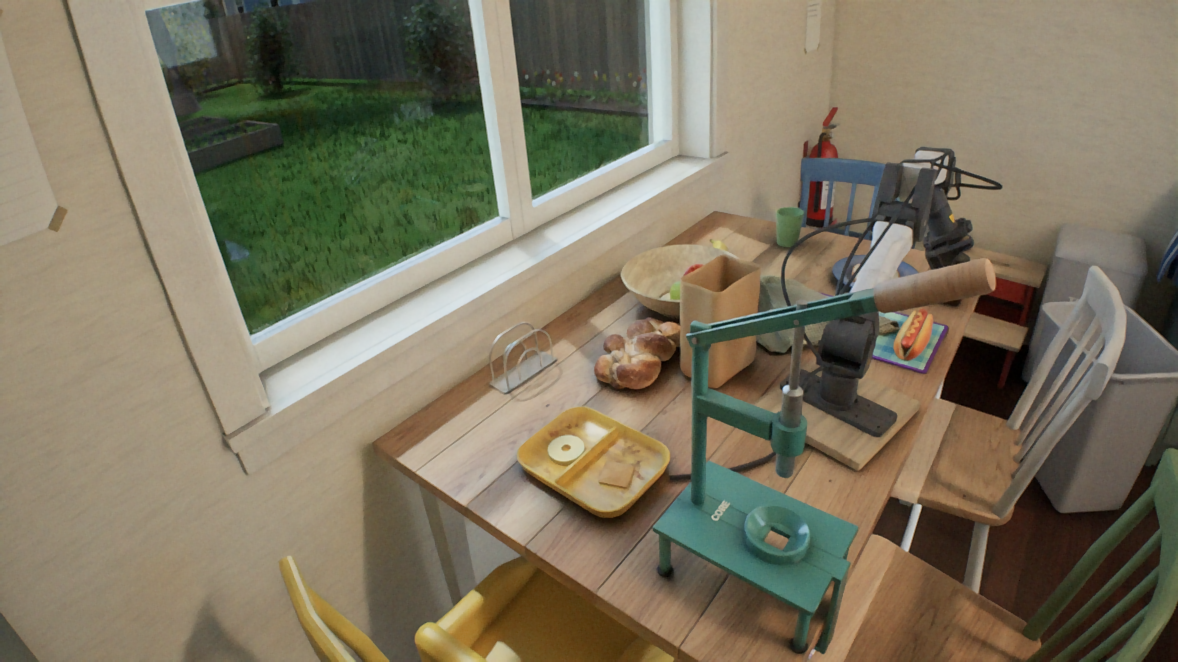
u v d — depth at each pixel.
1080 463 1.648
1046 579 1.570
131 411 0.839
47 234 0.707
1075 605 1.488
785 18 2.133
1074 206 2.193
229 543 1.008
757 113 2.136
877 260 1.071
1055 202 2.234
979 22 2.159
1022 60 2.117
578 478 1.013
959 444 1.419
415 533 1.350
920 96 2.409
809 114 2.512
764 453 1.029
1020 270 2.287
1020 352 2.453
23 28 0.627
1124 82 1.921
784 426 0.682
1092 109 2.026
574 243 1.481
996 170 2.333
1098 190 2.116
